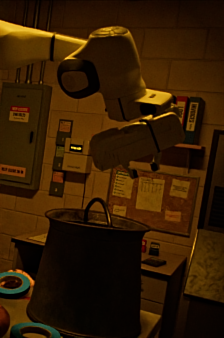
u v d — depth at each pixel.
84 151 3.203
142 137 0.977
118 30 0.887
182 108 2.809
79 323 1.169
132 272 1.205
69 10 3.341
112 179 3.241
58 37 1.078
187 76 2.995
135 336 1.225
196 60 2.965
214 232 2.391
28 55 1.087
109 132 0.978
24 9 3.443
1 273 1.504
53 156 3.453
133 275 1.209
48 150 3.470
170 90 3.047
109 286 1.171
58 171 3.434
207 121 2.953
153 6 3.071
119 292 1.181
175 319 3.103
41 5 3.440
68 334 1.172
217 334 2.238
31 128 3.386
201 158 2.980
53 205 3.472
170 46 3.034
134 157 0.987
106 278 1.169
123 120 0.951
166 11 3.035
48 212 1.329
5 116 3.480
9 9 3.563
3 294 1.404
